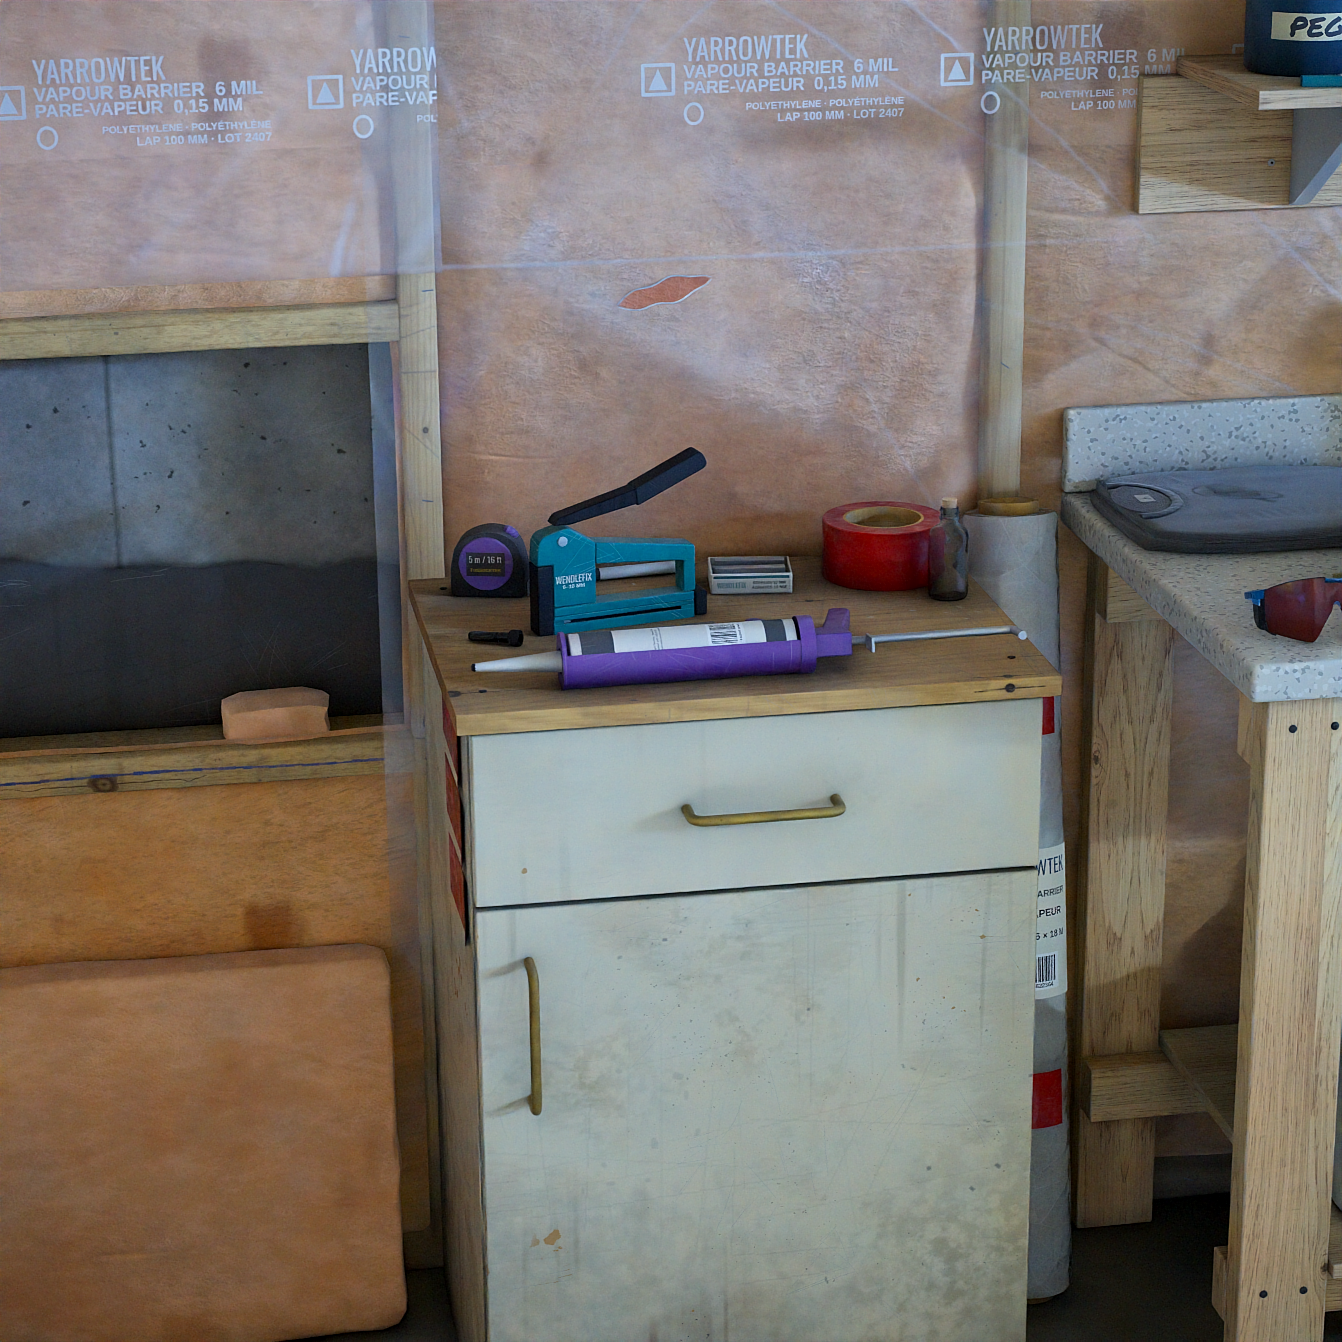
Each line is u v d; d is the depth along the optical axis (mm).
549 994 3112
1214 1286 3270
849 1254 3254
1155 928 3651
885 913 3147
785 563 3398
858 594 3338
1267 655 2981
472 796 3040
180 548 3501
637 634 3062
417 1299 3614
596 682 3056
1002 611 3280
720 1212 3215
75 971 3446
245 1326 3506
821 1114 3201
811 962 3149
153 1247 3476
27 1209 3448
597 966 3112
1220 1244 3714
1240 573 3222
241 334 3322
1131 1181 3744
